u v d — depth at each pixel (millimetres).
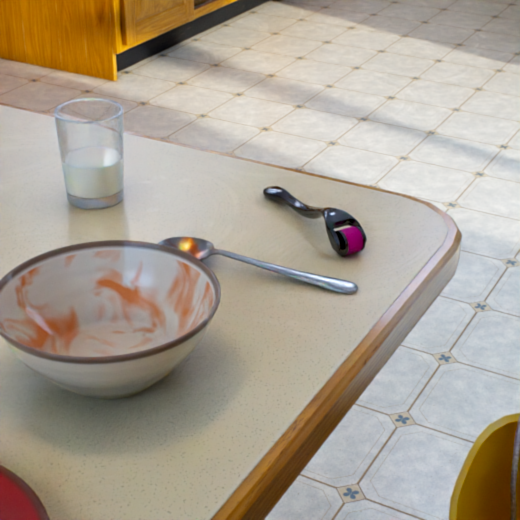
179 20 3700
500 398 1934
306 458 669
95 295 745
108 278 749
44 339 710
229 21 4173
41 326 715
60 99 3348
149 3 3511
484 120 3214
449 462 1771
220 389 694
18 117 1139
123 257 749
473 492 1447
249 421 664
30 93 3396
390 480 1729
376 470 1751
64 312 733
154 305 741
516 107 3320
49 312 725
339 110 3281
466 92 3442
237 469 623
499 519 1550
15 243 877
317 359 727
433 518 1649
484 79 3562
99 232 896
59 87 3450
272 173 1011
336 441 1818
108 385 642
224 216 926
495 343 2100
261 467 625
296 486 1713
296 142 3041
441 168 2882
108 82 3500
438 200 2698
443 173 2852
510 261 2408
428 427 1855
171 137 3067
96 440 646
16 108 1166
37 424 659
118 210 935
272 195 946
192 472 620
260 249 871
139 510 590
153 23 3558
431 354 2062
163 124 3160
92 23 3444
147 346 717
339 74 3596
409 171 2862
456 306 2227
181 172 1011
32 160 1034
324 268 843
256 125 3160
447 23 4175
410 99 3377
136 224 911
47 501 596
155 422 662
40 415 668
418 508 1669
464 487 1386
